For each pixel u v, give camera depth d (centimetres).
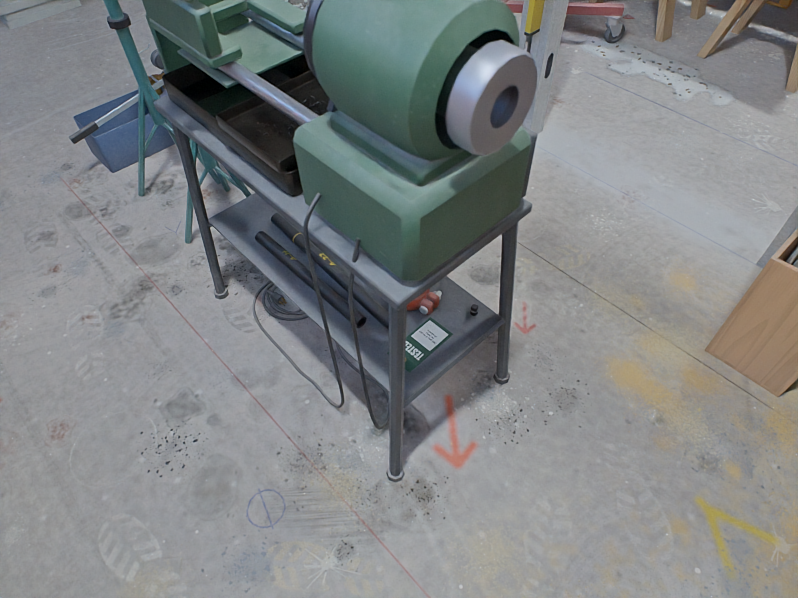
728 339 159.1
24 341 174.9
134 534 137.8
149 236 202.9
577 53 277.1
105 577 131.9
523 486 143.3
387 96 75.1
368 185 87.3
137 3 322.1
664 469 145.3
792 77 248.5
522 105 79.7
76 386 164.4
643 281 184.9
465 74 71.9
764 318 146.9
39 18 311.3
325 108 119.2
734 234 197.4
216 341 173.4
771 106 245.5
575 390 160.2
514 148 92.7
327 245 103.3
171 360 169.4
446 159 85.3
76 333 176.4
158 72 274.0
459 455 148.7
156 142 230.6
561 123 240.8
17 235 204.6
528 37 213.4
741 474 144.0
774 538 134.2
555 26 199.5
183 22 106.7
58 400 161.6
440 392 160.7
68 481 146.6
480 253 194.3
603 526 136.7
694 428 152.2
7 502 143.4
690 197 209.9
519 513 139.1
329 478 145.6
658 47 279.1
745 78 259.9
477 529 136.9
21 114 253.6
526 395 159.5
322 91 123.3
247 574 131.5
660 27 278.4
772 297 141.9
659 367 164.3
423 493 142.7
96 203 214.7
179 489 144.6
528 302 180.4
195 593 129.3
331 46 79.2
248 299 183.6
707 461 146.4
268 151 110.3
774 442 149.2
